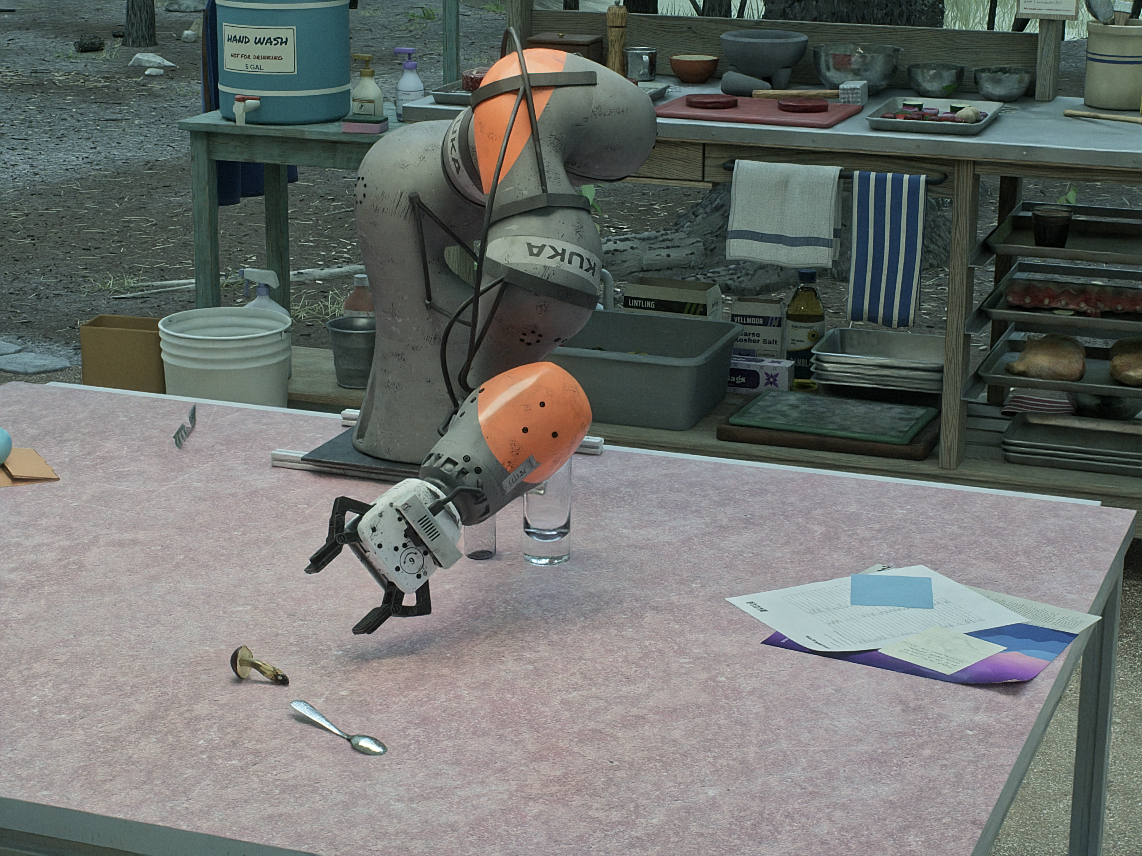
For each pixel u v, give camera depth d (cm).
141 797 226.2
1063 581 286.9
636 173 506.6
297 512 309.8
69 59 1280.0
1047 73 527.7
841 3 768.2
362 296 594.4
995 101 528.6
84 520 305.8
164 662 259.2
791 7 776.8
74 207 880.0
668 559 293.3
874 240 485.6
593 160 281.9
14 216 862.1
